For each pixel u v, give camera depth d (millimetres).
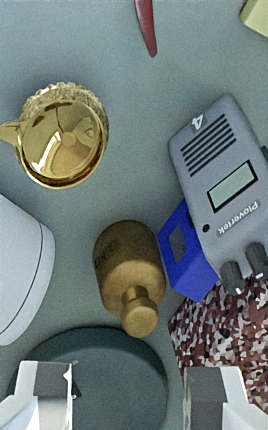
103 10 460
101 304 597
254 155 444
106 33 469
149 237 544
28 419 182
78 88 466
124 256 525
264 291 511
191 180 472
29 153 491
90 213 546
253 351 540
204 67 486
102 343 595
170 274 526
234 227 425
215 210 442
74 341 598
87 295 591
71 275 578
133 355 600
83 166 498
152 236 550
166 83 491
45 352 604
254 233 421
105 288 531
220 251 429
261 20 458
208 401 178
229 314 537
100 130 482
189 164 481
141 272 522
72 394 614
